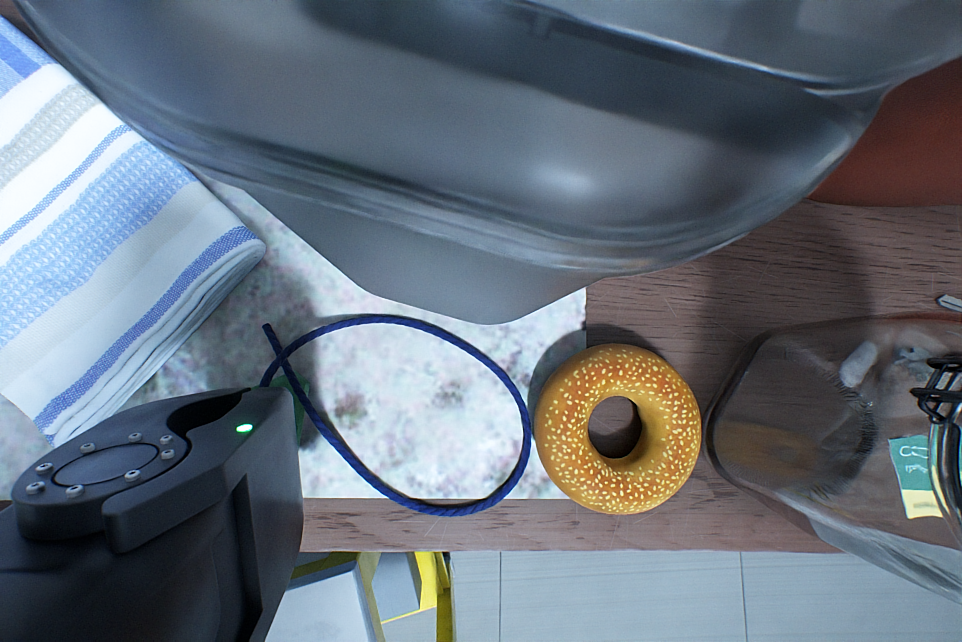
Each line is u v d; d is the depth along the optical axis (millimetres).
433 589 874
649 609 1096
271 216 299
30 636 98
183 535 130
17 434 279
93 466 140
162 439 154
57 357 268
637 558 1107
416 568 850
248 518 160
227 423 169
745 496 292
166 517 126
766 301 306
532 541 284
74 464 142
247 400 196
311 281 295
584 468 256
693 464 264
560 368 270
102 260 276
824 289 309
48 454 149
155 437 159
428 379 291
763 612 1105
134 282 278
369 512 282
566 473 257
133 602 115
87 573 114
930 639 1114
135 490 127
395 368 291
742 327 304
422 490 284
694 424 263
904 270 312
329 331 281
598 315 301
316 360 290
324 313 293
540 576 1094
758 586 1111
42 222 281
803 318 306
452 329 295
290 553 199
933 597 1125
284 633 307
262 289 293
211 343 289
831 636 1106
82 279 277
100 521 125
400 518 283
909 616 1118
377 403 289
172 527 130
